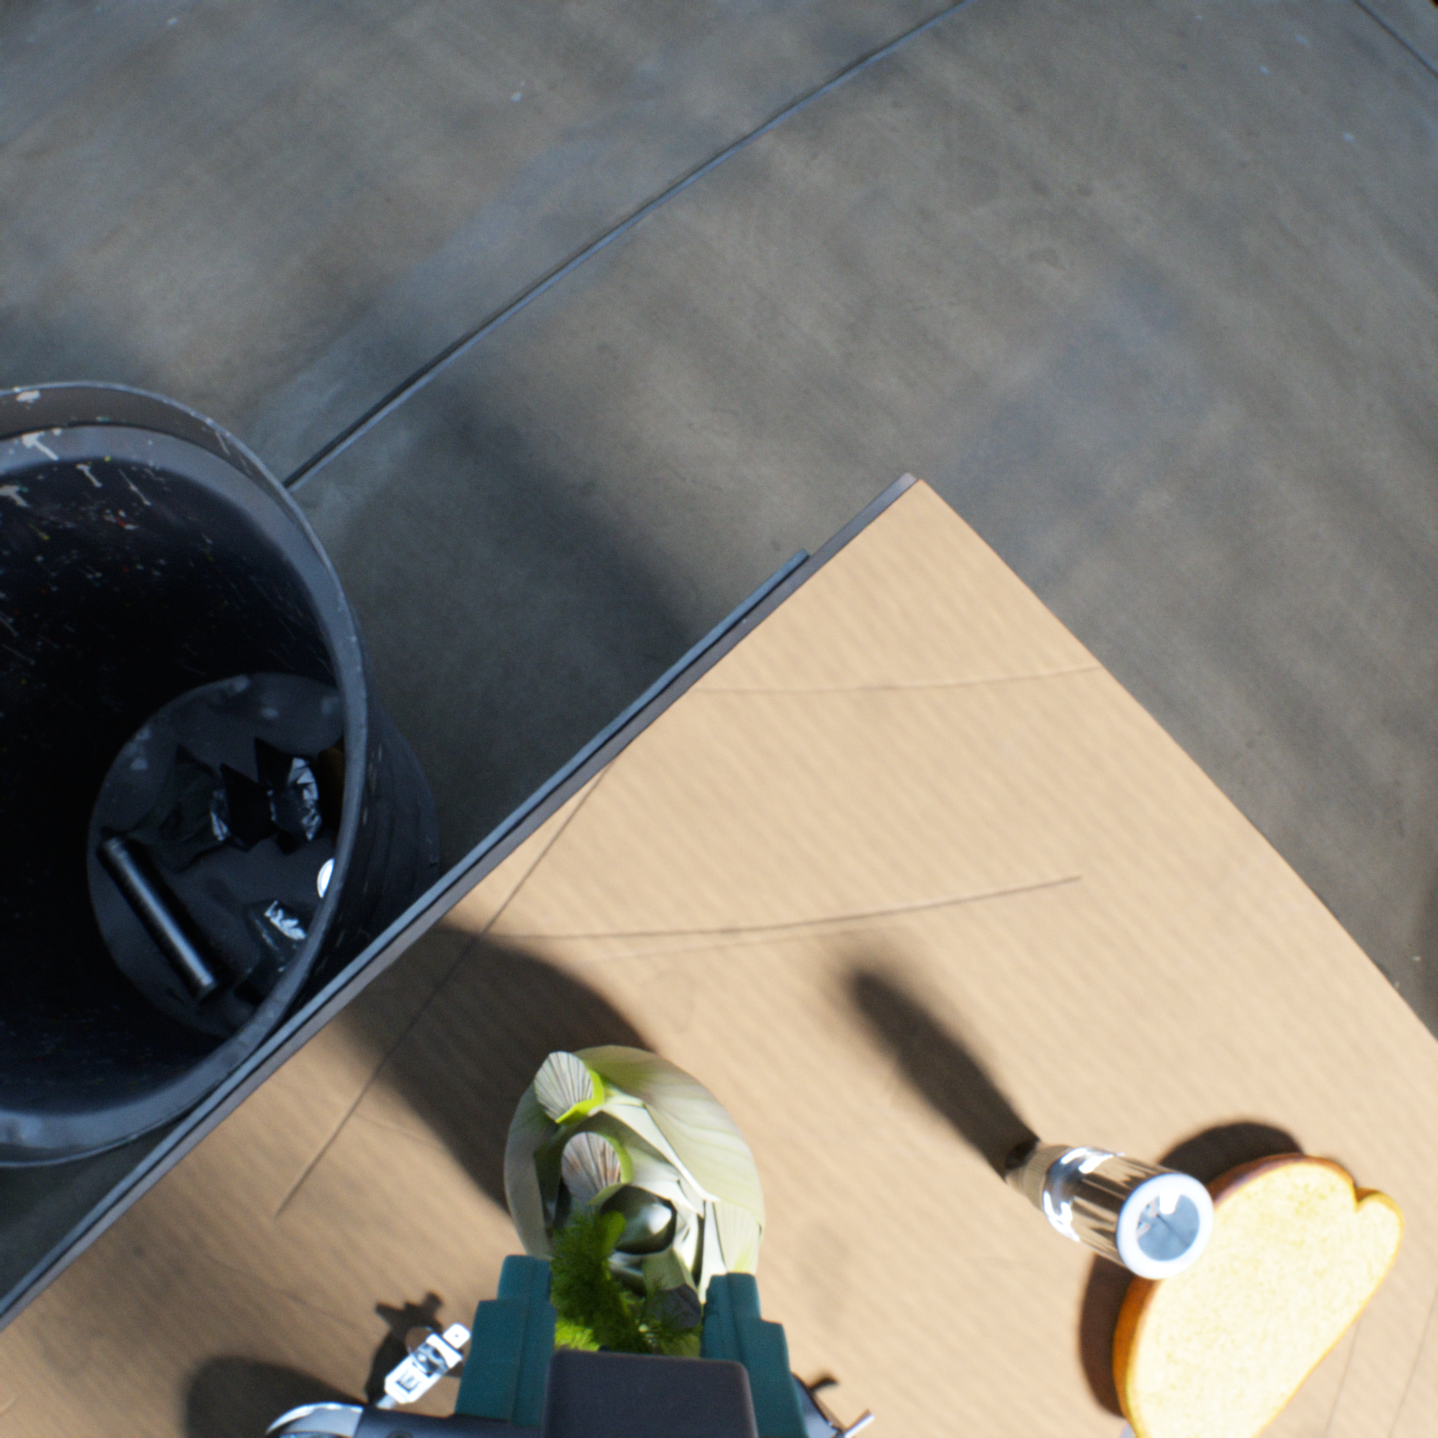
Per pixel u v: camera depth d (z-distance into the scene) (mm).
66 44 1488
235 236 1427
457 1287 372
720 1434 151
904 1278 384
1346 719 1411
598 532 1379
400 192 1457
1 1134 676
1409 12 1767
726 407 1425
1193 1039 408
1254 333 1519
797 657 422
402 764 1042
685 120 1513
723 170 1499
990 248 1507
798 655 423
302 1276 367
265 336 1400
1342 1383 383
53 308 1388
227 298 1407
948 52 1579
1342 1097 406
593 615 1358
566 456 1396
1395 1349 387
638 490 1394
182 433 765
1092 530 1432
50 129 1450
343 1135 379
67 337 1381
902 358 1459
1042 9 1620
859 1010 402
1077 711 428
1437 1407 381
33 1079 790
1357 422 1506
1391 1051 409
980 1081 400
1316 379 1514
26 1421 340
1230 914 416
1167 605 1420
